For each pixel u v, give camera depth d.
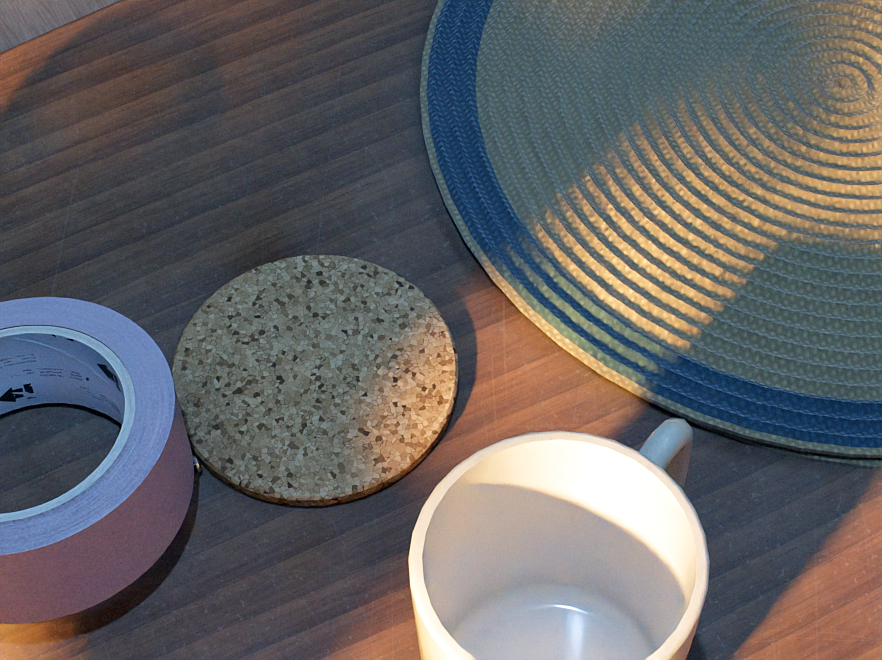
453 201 0.664
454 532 0.521
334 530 0.597
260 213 0.672
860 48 0.703
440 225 0.667
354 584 0.586
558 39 0.707
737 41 0.706
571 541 0.552
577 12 0.717
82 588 0.556
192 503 0.604
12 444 0.618
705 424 0.611
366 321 0.636
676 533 0.505
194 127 0.697
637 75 0.698
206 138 0.694
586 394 0.625
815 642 0.570
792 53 0.700
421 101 0.693
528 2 0.721
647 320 0.630
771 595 0.580
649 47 0.704
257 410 0.616
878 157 0.670
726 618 0.576
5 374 0.610
